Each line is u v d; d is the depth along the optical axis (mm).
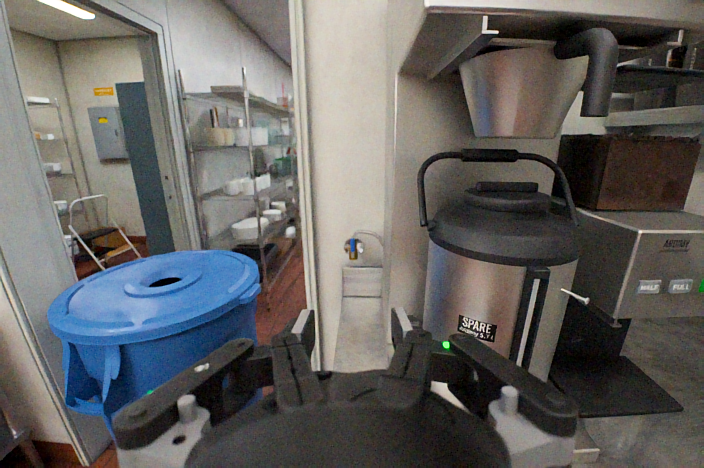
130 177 3771
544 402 85
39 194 1083
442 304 431
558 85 322
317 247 912
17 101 991
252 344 128
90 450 1226
